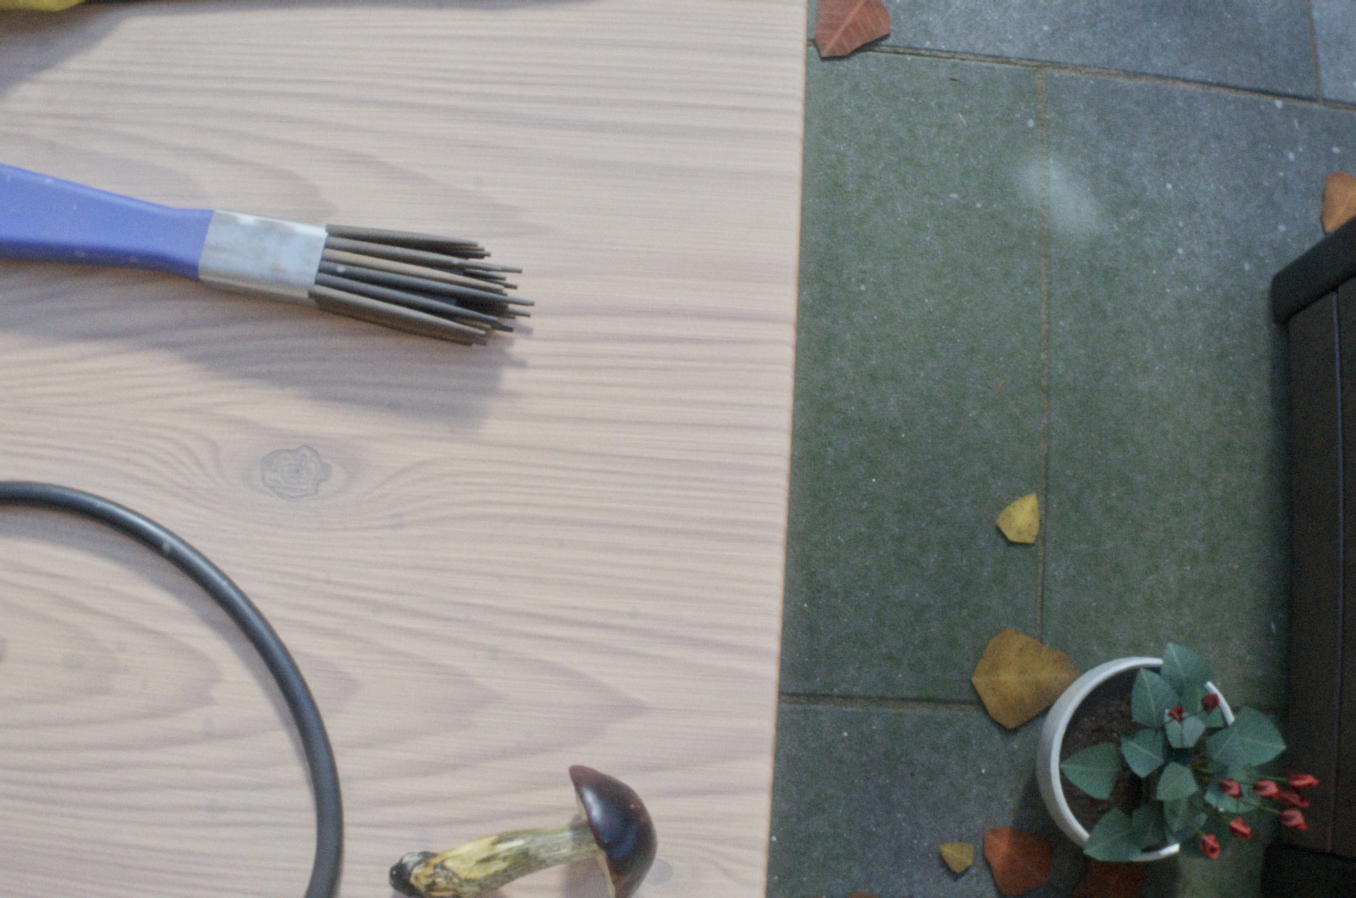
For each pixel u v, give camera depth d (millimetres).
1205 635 1206
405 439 360
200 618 352
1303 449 1176
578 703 349
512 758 346
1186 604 1210
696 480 359
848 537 1221
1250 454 1235
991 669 1196
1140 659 1101
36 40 381
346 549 355
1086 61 1301
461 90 377
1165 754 980
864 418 1239
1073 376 1246
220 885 340
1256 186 1281
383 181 372
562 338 365
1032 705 1190
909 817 1178
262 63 379
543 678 350
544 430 361
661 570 355
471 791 345
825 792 1182
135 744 346
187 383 363
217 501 357
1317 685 1105
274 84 378
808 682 1199
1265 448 1236
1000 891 1166
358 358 364
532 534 356
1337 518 1096
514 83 377
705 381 363
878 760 1187
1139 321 1256
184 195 372
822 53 1297
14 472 358
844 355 1249
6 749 345
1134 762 986
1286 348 1253
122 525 349
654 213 371
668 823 344
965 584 1214
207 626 351
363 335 365
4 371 363
